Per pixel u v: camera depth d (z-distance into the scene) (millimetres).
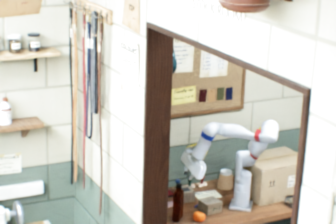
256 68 2290
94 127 3727
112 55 3400
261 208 4189
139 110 3185
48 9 3776
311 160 2103
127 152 3365
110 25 3383
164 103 3126
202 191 4400
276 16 2183
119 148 3449
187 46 4205
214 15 2506
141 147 3212
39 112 3921
